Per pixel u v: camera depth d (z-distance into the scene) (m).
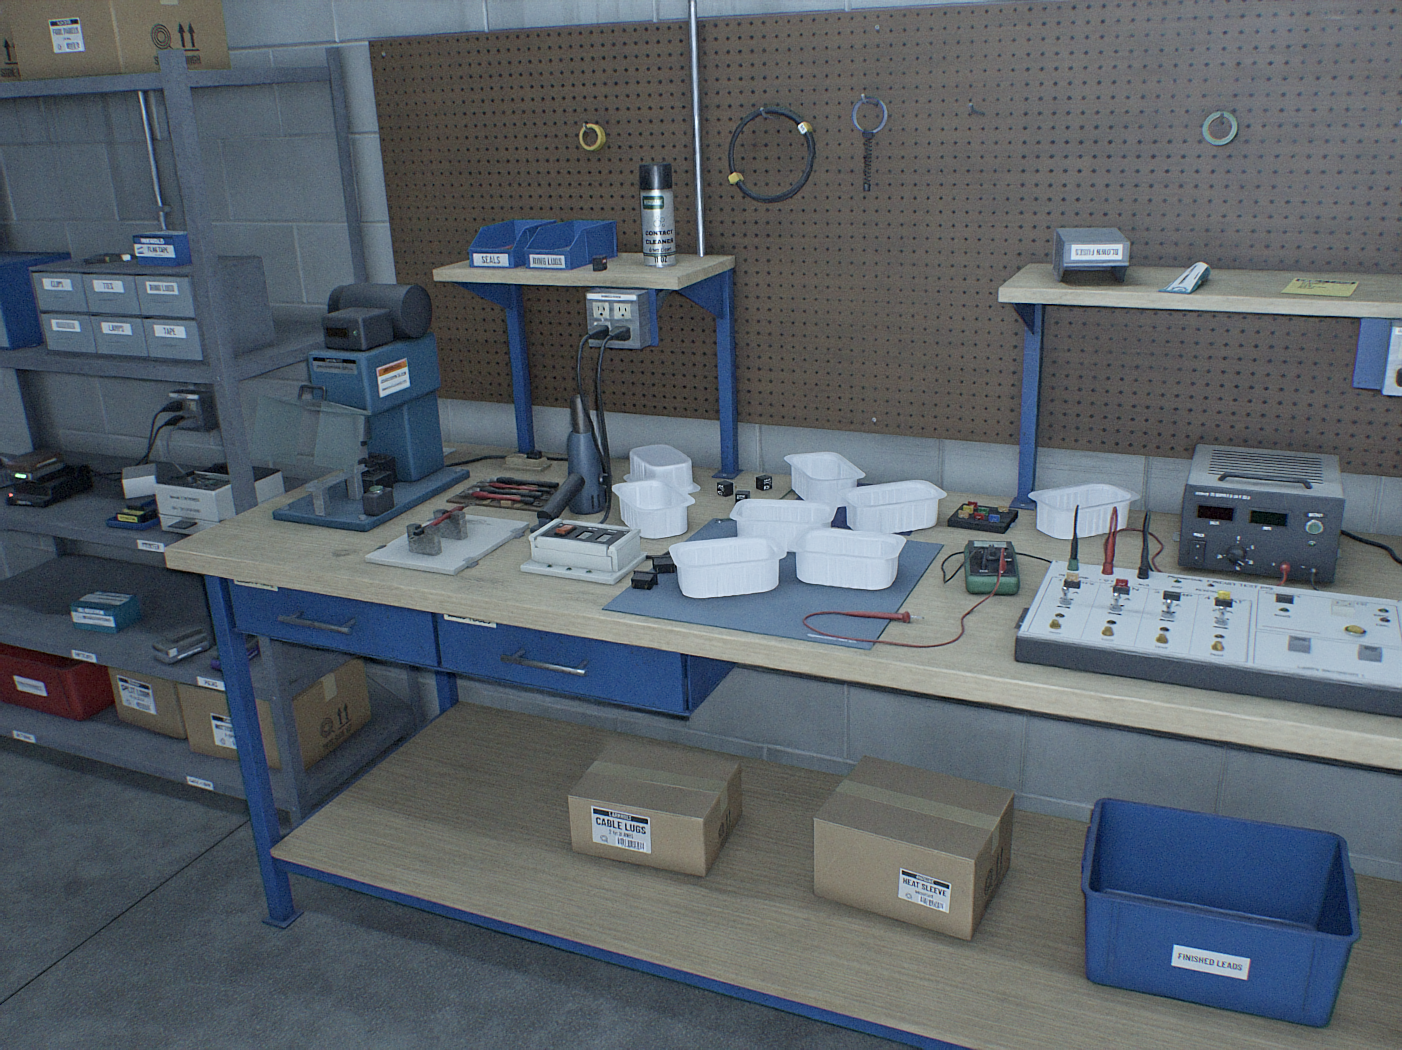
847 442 2.651
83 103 3.213
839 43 2.356
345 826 2.741
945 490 2.596
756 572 2.086
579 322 2.792
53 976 2.599
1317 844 2.245
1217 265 2.214
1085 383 2.379
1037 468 2.499
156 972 2.602
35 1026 2.458
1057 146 2.258
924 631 1.941
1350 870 2.131
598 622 2.047
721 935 2.349
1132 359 2.329
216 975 2.588
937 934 2.327
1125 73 2.171
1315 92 2.061
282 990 2.539
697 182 2.537
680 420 2.799
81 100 3.213
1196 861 2.337
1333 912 2.159
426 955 2.628
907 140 2.364
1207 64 2.114
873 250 2.463
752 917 2.396
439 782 2.900
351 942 2.676
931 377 2.501
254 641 3.052
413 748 3.053
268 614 2.436
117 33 2.552
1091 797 2.692
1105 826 2.382
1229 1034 2.054
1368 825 2.461
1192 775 2.580
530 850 2.632
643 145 2.588
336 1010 2.479
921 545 2.277
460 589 2.173
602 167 2.643
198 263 2.543
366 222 2.976
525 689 3.255
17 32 2.682
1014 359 2.420
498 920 2.458
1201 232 2.207
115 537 2.939
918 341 2.487
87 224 3.350
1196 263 2.081
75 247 3.398
